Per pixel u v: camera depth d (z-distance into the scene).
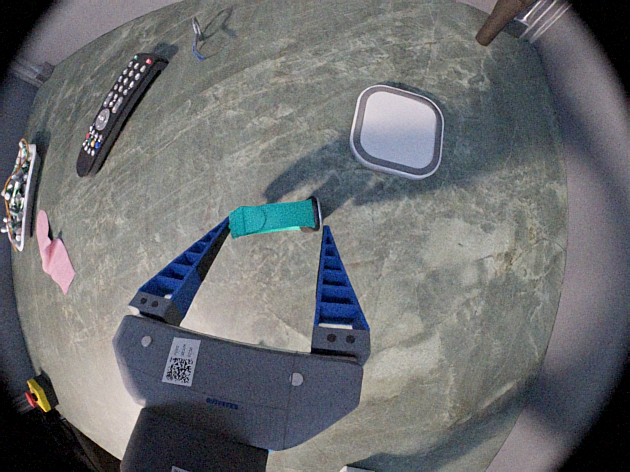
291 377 0.081
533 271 0.201
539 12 0.130
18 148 0.268
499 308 0.205
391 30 0.213
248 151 0.225
